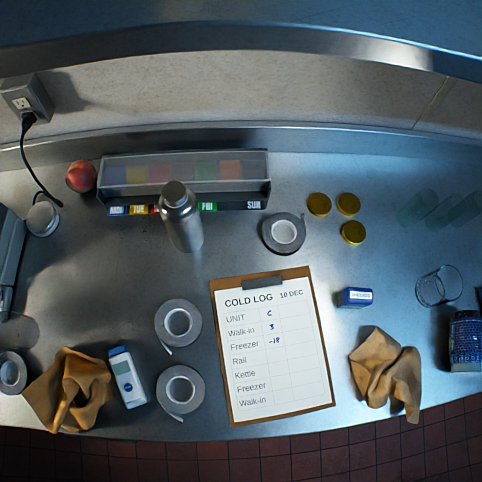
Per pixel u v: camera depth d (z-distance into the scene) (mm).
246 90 637
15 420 551
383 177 815
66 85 555
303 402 613
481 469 1317
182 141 750
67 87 561
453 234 772
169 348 640
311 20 206
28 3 206
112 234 716
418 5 236
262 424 598
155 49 216
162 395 589
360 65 568
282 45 221
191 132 721
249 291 687
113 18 198
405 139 766
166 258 705
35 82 507
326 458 1343
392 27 214
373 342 638
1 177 753
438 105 663
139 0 208
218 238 728
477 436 1378
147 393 605
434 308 699
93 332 638
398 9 228
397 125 748
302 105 687
